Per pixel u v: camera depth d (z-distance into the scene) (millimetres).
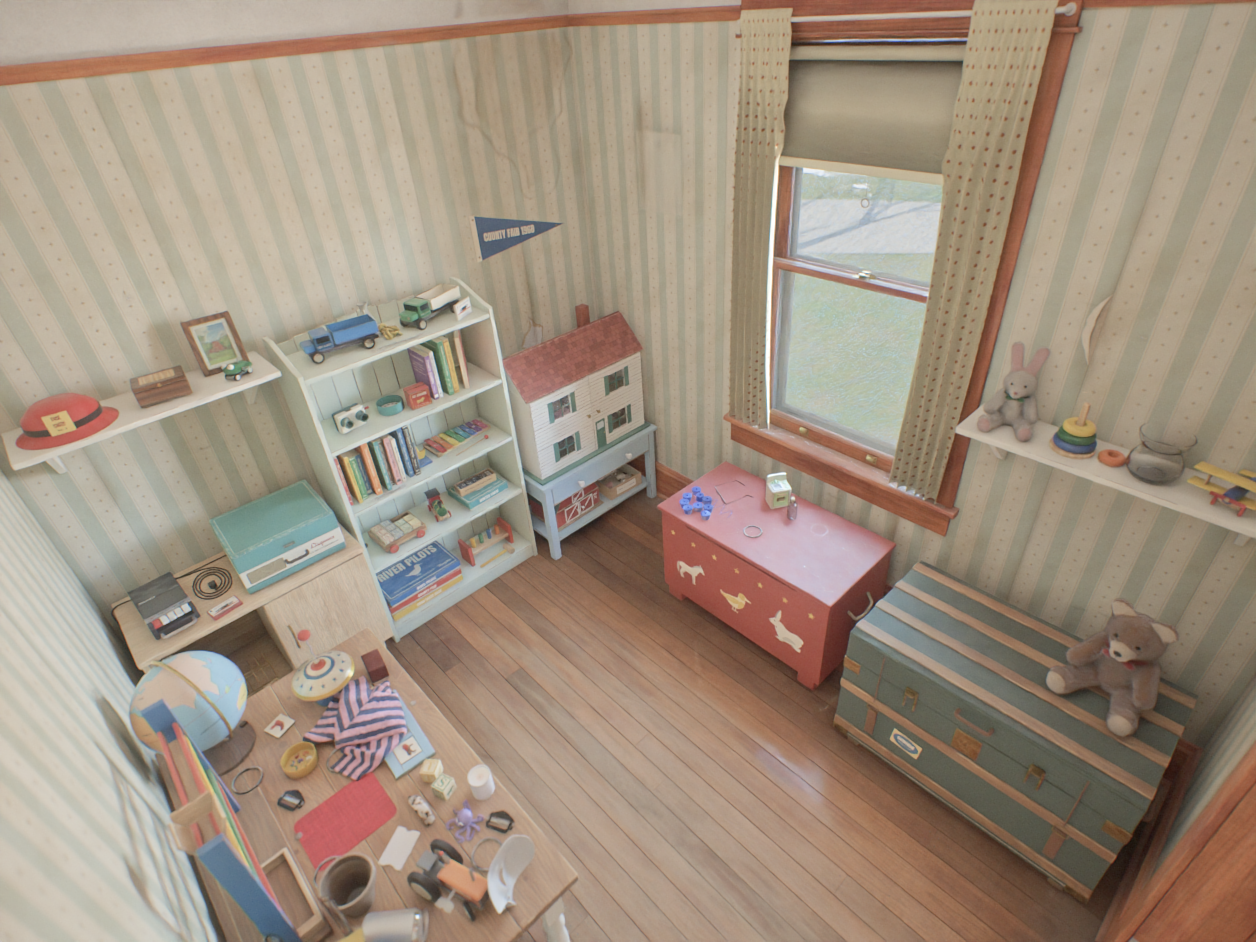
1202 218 1664
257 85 2216
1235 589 1957
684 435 3511
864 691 2366
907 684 2201
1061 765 1894
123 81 1990
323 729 1845
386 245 2702
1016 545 2403
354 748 1810
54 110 1913
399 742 1802
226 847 1203
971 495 2449
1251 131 1539
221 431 2538
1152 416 1924
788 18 2124
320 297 2603
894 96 2083
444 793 1666
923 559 2728
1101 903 2062
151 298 2234
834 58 2136
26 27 1818
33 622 1458
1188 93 1588
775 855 2234
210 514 2624
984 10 1746
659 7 2532
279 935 1373
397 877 1543
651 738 2613
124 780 1449
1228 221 1632
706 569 2916
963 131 1913
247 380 2300
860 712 2436
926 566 2522
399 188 2654
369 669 1973
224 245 2320
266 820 1655
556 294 3378
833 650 2658
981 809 2198
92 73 1933
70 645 1679
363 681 1982
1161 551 2060
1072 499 2189
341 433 2644
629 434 3539
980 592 2400
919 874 2160
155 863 1322
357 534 2734
